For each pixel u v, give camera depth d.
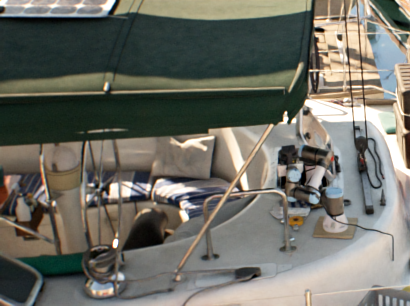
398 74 5.863
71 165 4.923
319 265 4.142
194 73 3.732
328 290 4.162
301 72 3.704
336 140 5.452
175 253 4.243
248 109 3.670
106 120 3.614
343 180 4.946
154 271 4.098
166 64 3.774
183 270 4.104
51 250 5.561
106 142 5.883
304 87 3.706
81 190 4.608
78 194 5.003
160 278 4.043
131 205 5.585
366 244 4.326
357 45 9.006
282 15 4.222
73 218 5.063
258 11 4.311
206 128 3.678
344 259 4.210
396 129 6.137
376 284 4.374
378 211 4.612
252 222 4.515
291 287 4.065
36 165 5.912
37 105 3.561
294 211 4.548
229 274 4.058
